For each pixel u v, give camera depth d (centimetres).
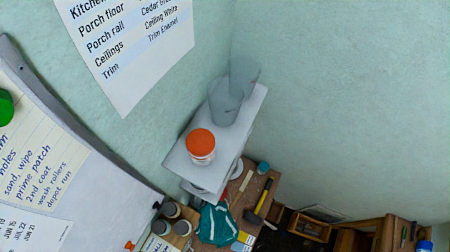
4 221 7.9
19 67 7.6
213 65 49.6
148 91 27.9
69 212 17.4
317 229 162.4
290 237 163.0
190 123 50.5
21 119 9.2
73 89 14.8
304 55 47.3
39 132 11.4
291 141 83.7
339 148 71.3
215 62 49.9
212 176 43.3
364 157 67.5
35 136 11.0
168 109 36.8
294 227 152.1
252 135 95.1
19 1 5.9
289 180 121.3
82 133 16.6
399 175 63.9
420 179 57.7
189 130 49.3
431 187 56.6
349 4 30.8
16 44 7.3
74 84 14.7
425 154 47.5
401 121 45.3
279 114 72.6
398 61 33.6
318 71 49.2
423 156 48.7
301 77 53.8
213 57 47.0
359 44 36.7
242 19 46.7
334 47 41.0
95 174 21.0
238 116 53.1
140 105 27.4
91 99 17.7
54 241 14.8
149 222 47.0
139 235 43.5
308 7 36.2
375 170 70.2
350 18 33.1
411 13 23.6
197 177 42.8
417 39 26.6
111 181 25.0
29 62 9.1
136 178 32.0
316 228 163.0
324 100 56.3
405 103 40.3
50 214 14.2
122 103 23.0
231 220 94.0
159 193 46.5
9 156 8.6
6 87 7.2
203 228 86.4
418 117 40.3
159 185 48.2
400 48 31.0
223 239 86.2
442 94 30.4
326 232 154.6
